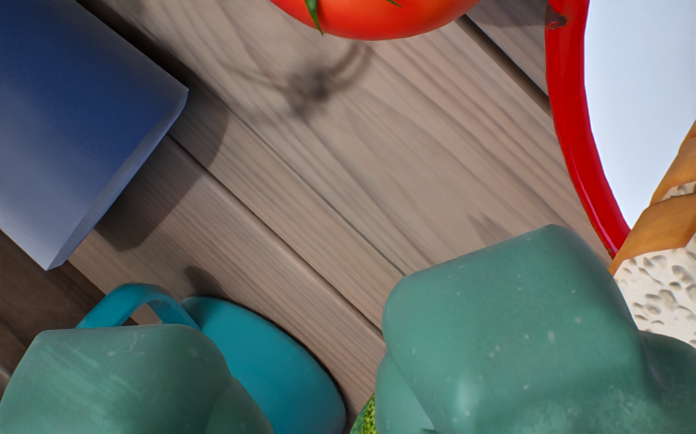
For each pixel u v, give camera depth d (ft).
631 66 0.794
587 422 0.267
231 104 1.162
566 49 0.792
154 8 1.119
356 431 1.090
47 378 0.286
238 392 0.301
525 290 0.273
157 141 1.210
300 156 1.161
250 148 1.197
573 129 0.840
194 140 1.242
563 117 0.834
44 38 1.105
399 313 0.285
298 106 1.107
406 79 1.003
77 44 1.109
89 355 0.288
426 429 0.280
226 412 0.293
